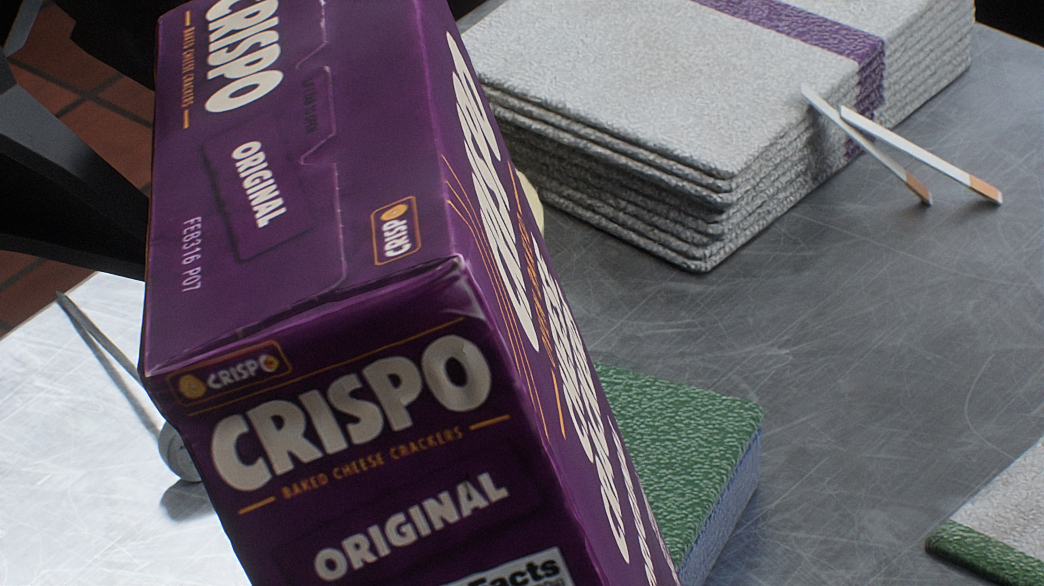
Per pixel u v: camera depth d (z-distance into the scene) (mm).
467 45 1287
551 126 1259
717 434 1107
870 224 1266
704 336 1209
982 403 1174
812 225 1266
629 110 1248
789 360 1197
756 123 1239
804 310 1221
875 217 1270
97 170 665
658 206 1243
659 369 1193
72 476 1148
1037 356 1196
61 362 1202
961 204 1276
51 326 1220
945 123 1323
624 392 1127
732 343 1205
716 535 1095
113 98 2956
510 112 1268
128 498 1138
